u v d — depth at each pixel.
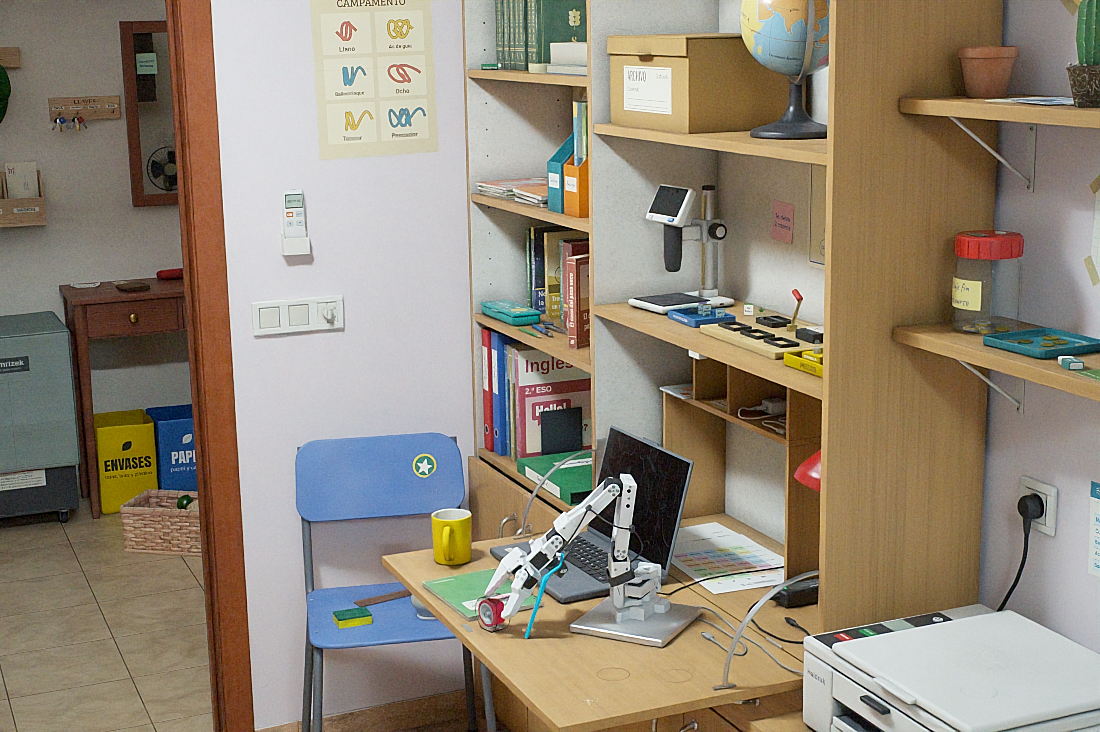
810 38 2.721
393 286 3.998
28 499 5.902
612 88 3.234
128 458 6.124
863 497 2.630
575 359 3.507
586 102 3.458
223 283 3.821
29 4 5.980
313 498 3.937
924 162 2.554
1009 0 2.566
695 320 3.091
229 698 4.024
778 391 3.206
